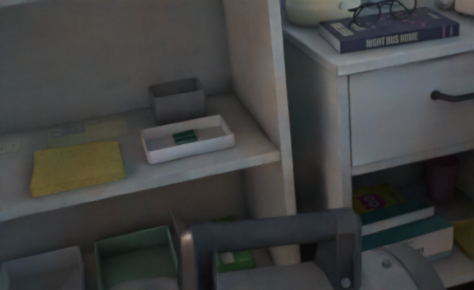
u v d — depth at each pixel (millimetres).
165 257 1316
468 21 1056
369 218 1280
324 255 814
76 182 980
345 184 1036
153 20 1210
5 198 978
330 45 1017
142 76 1248
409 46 968
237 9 1117
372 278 810
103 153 1065
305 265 848
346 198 1048
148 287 777
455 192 1466
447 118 1035
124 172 996
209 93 1298
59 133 1194
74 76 1214
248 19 1052
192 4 1217
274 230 751
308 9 1107
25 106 1213
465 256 1245
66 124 1236
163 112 1157
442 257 1246
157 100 1145
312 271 825
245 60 1138
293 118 1233
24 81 1194
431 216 1262
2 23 1143
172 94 1230
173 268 1277
